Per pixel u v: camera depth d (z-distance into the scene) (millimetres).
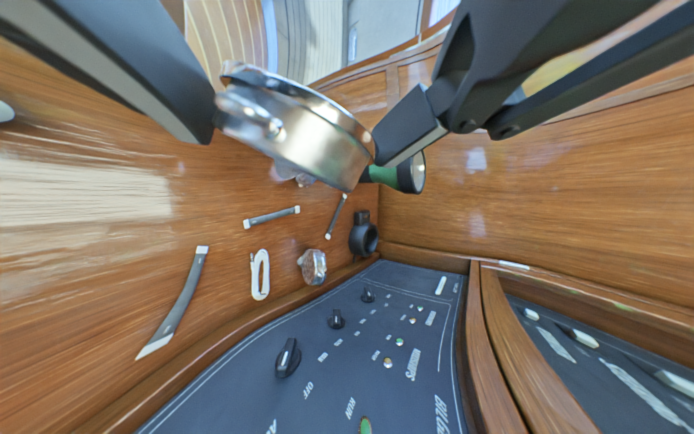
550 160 333
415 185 269
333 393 158
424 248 531
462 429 150
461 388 172
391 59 518
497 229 399
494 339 175
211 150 194
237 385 169
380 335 235
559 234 336
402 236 572
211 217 202
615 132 305
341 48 1585
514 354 165
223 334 203
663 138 293
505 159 375
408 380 169
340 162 55
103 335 159
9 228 134
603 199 312
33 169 135
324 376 171
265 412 152
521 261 370
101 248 148
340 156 54
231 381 172
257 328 232
